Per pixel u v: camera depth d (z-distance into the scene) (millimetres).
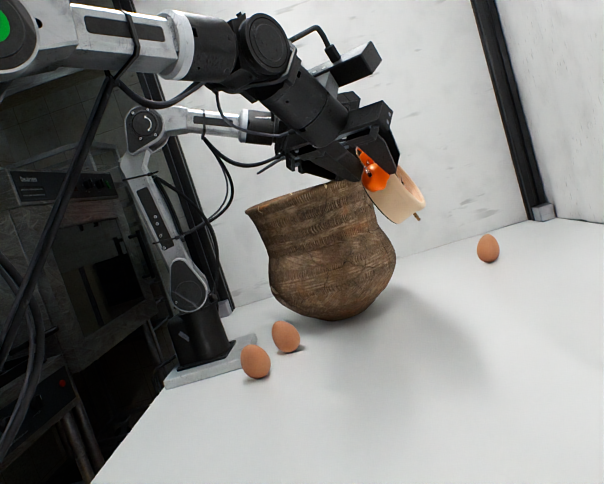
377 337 779
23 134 2985
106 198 2320
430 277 1040
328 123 557
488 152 1299
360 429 518
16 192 1670
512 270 907
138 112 819
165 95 1314
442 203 1323
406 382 593
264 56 485
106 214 2273
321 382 672
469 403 502
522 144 1259
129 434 703
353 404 579
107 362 3141
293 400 643
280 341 822
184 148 1329
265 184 1330
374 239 884
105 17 388
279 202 838
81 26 374
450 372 583
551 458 385
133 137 822
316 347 824
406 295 963
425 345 687
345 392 618
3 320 1723
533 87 1152
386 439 484
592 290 694
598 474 354
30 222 1699
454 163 1304
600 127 938
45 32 350
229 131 869
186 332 876
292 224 853
